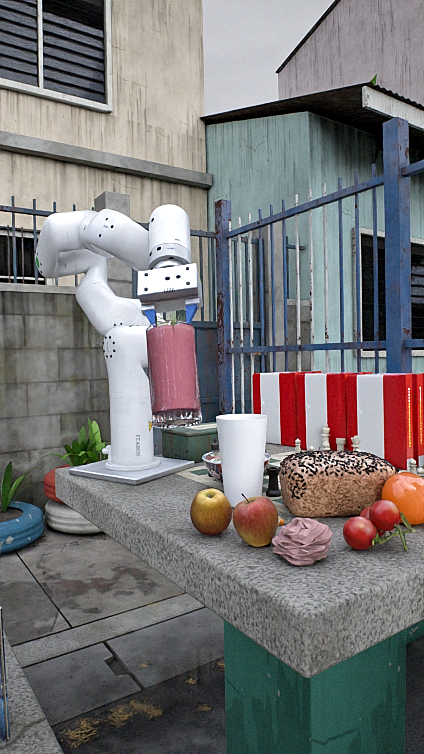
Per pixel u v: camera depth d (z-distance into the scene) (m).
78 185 4.884
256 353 4.148
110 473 1.066
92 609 1.959
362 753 0.976
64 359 3.246
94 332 3.353
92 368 3.351
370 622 0.542
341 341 2.899
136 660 1.616
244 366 4.114
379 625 0.550
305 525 0.617
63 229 1.084
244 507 0.664
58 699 1.428
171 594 2.075
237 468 0.832
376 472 0.775
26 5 4.554
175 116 5.453
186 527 0.754
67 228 1.088
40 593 2.101
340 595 0.527
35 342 3.142
